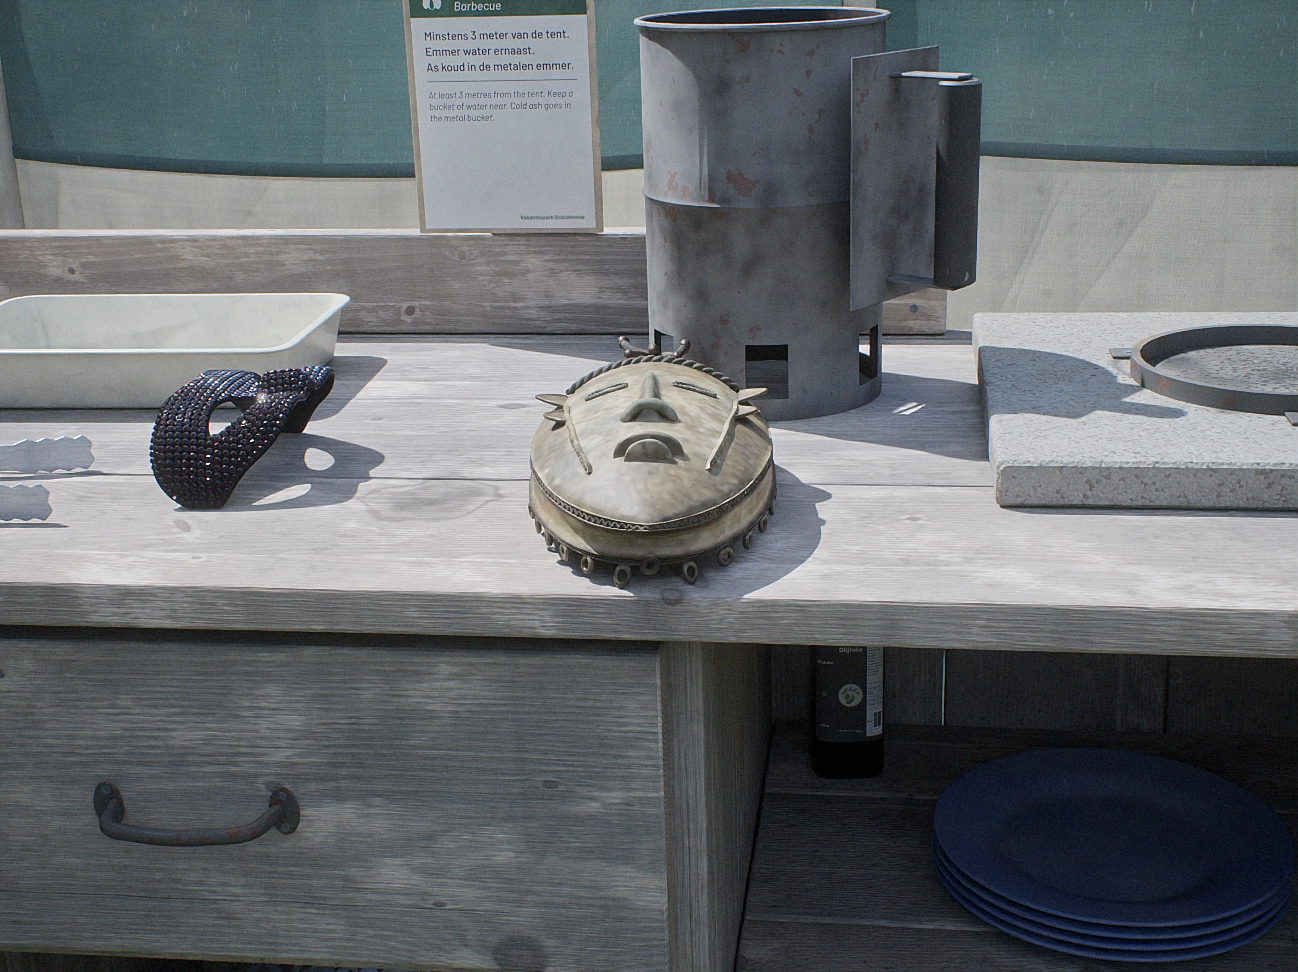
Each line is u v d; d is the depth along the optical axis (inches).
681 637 37.84
